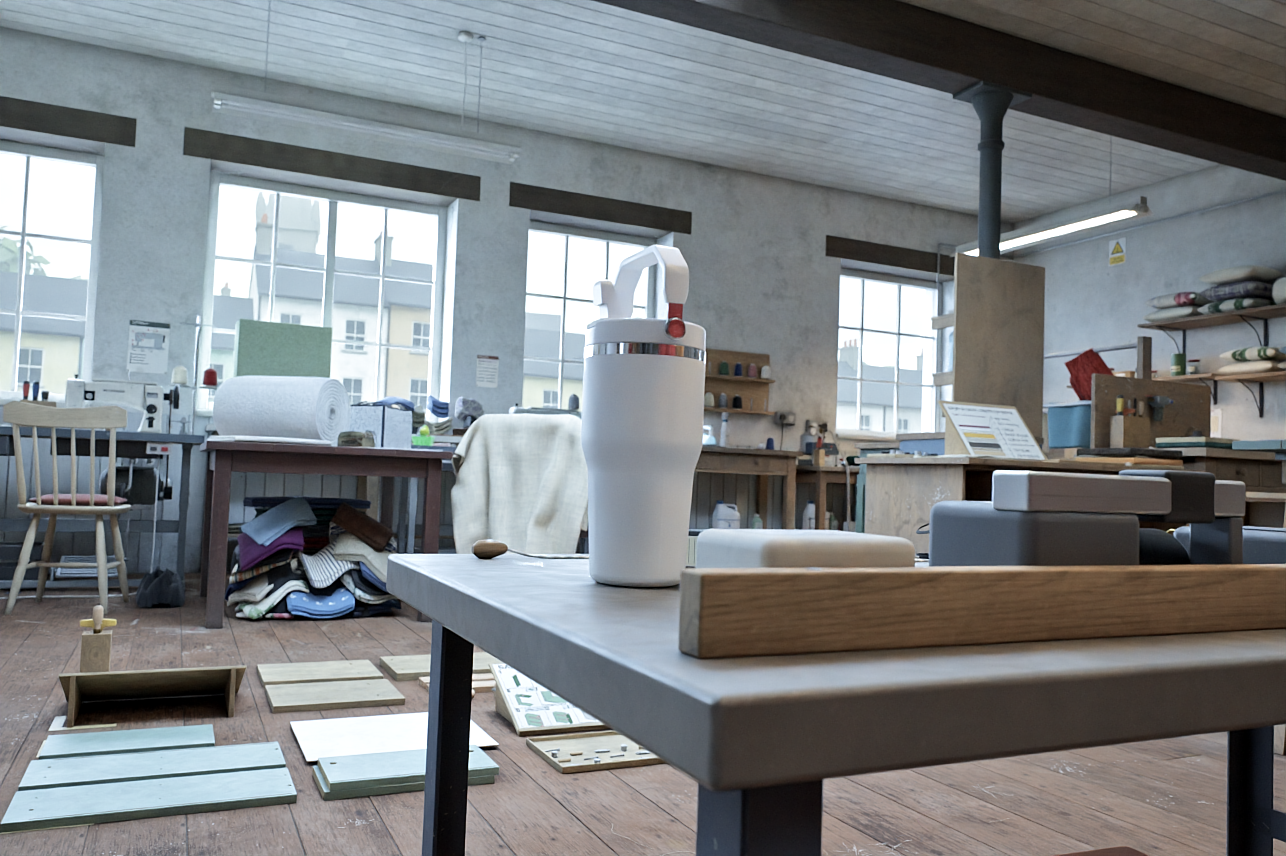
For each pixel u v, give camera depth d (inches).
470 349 255.51
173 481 224.89
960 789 83.10
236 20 205.54
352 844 66.16
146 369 223.03
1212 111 225.59
